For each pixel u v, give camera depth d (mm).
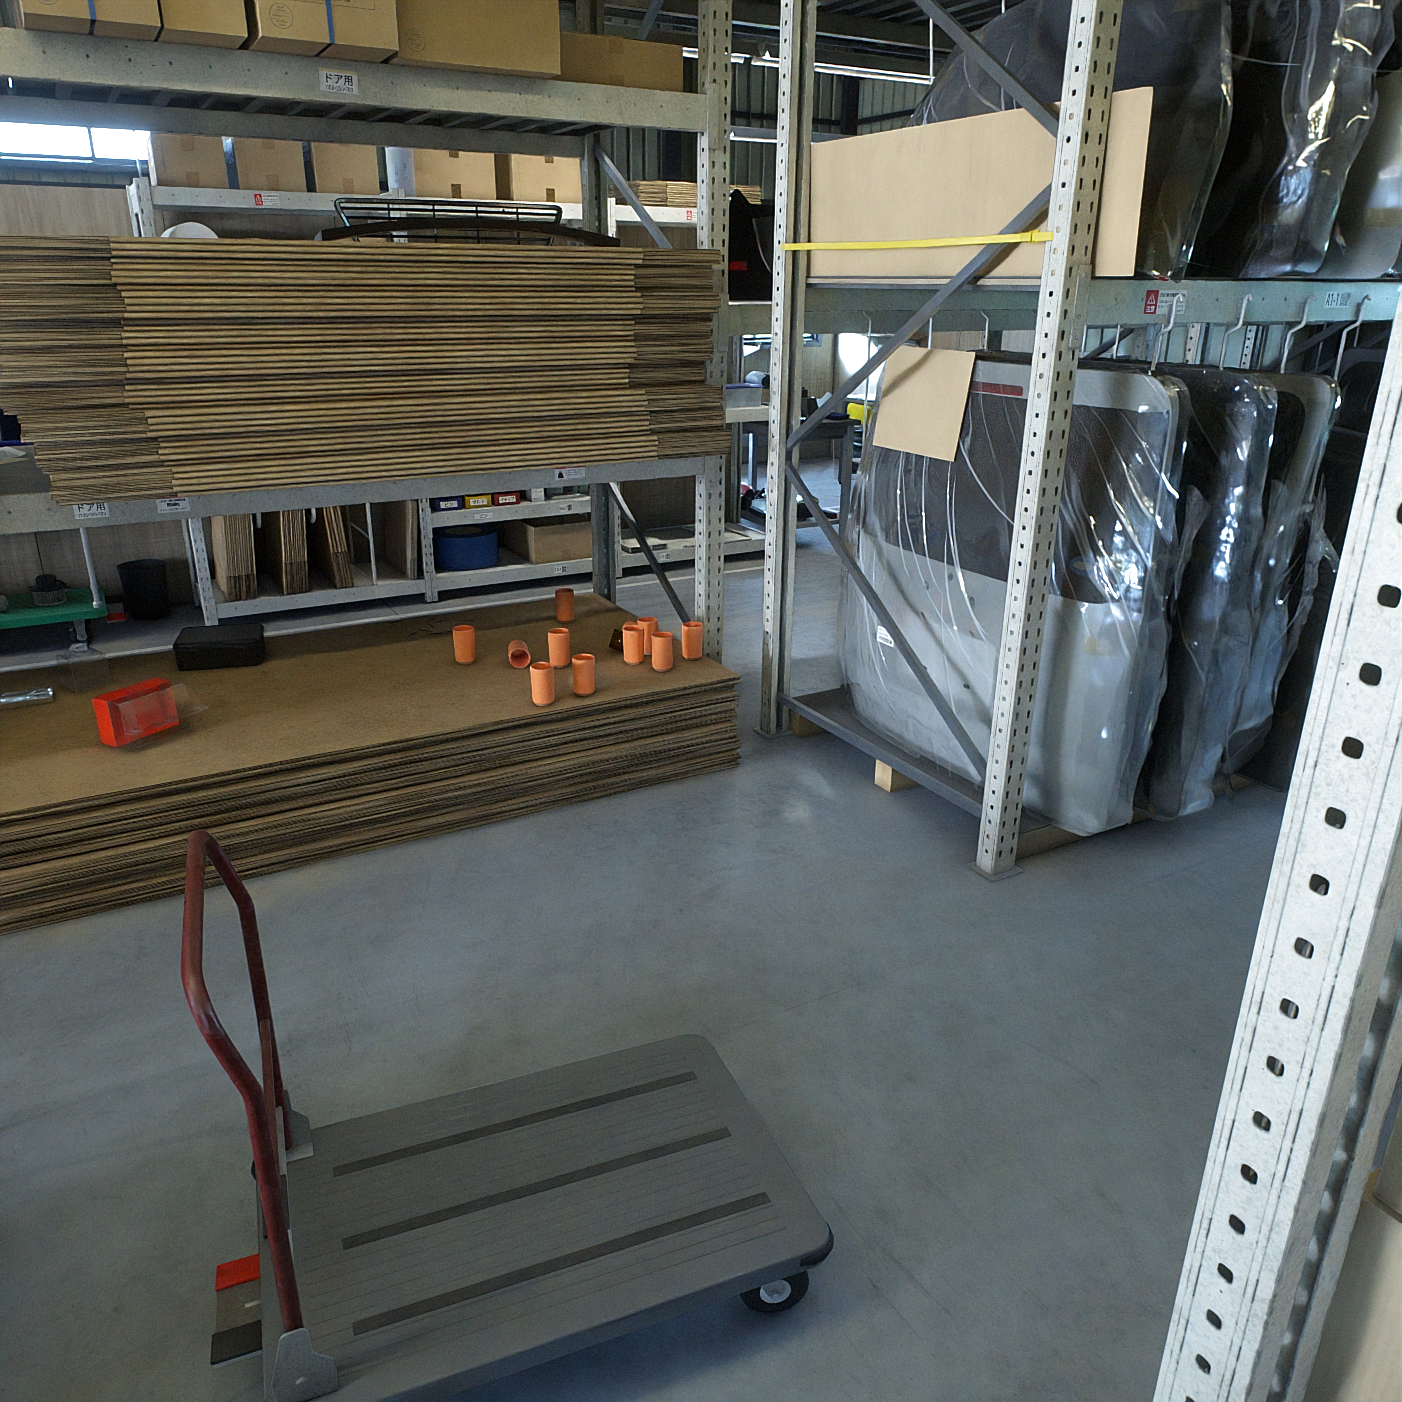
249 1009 2729
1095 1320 1926
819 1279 2001
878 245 3328
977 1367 1841
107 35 2873
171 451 3053
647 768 3929
